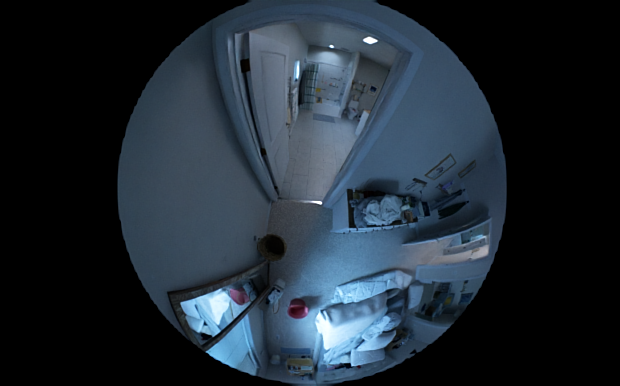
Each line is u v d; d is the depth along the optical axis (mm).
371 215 729
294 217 1704
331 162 2336
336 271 1359
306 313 808
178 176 196
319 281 1258
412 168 736
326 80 2644
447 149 379
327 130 2934
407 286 1097
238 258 674
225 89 266
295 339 534
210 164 400
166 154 116
